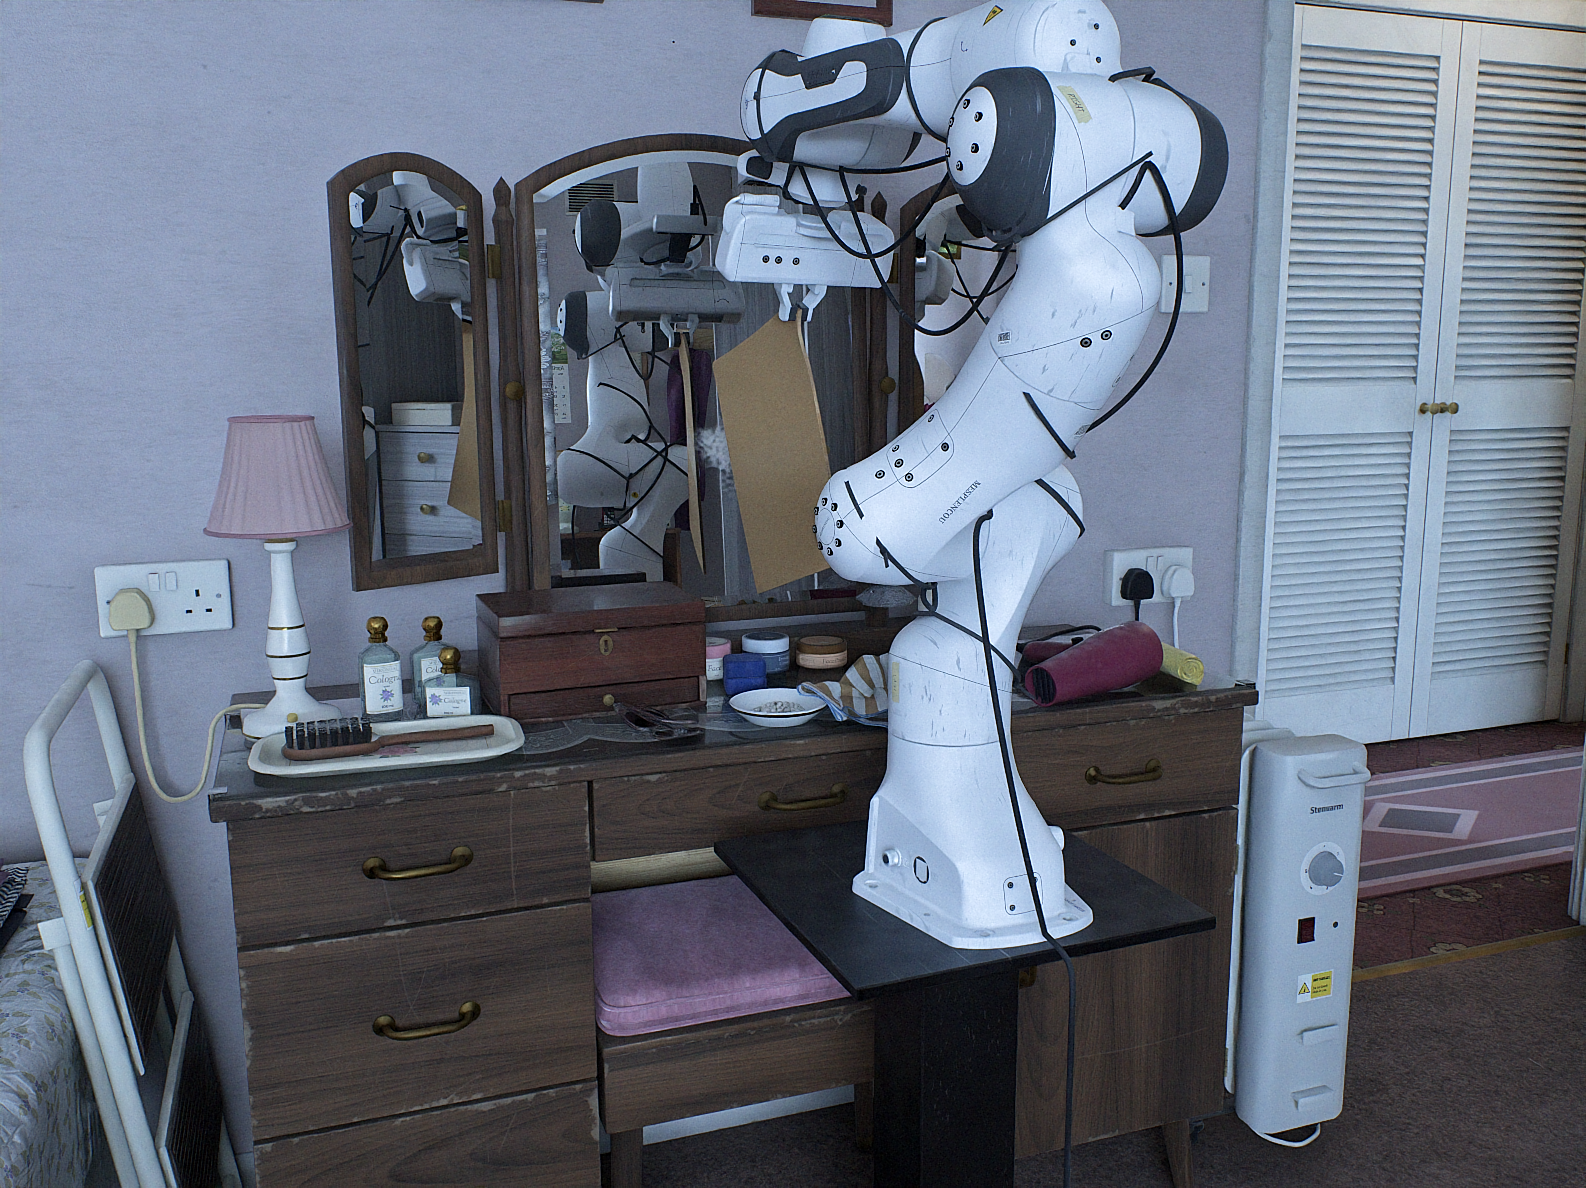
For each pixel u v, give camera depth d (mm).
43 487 1585
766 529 1630
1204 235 2072
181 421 1624
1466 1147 1957
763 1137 1992
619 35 1726
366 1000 1351
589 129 1732
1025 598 1166
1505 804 3413
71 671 1494
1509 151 3767
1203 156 978
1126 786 1628
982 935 1099
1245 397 2140
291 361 1655
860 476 1105
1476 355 3860
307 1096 1346
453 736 1424
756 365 1607
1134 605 2085
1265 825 1798
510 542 1686
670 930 1629
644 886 1899
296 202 1628
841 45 1337
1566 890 2884
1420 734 3993
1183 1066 1729
